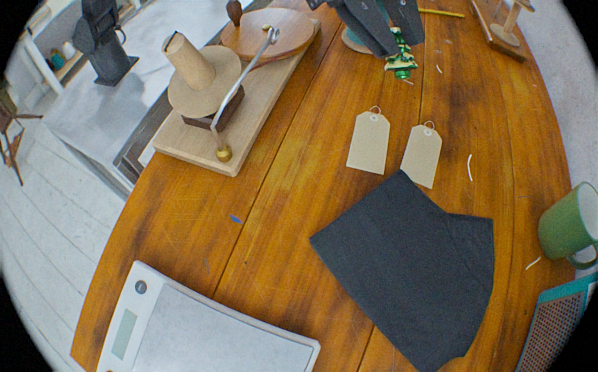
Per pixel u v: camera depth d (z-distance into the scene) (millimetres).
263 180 329
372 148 343
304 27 412
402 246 277
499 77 422
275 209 310
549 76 432
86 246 1015
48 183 1181
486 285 249
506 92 403
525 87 415
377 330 245
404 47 267
